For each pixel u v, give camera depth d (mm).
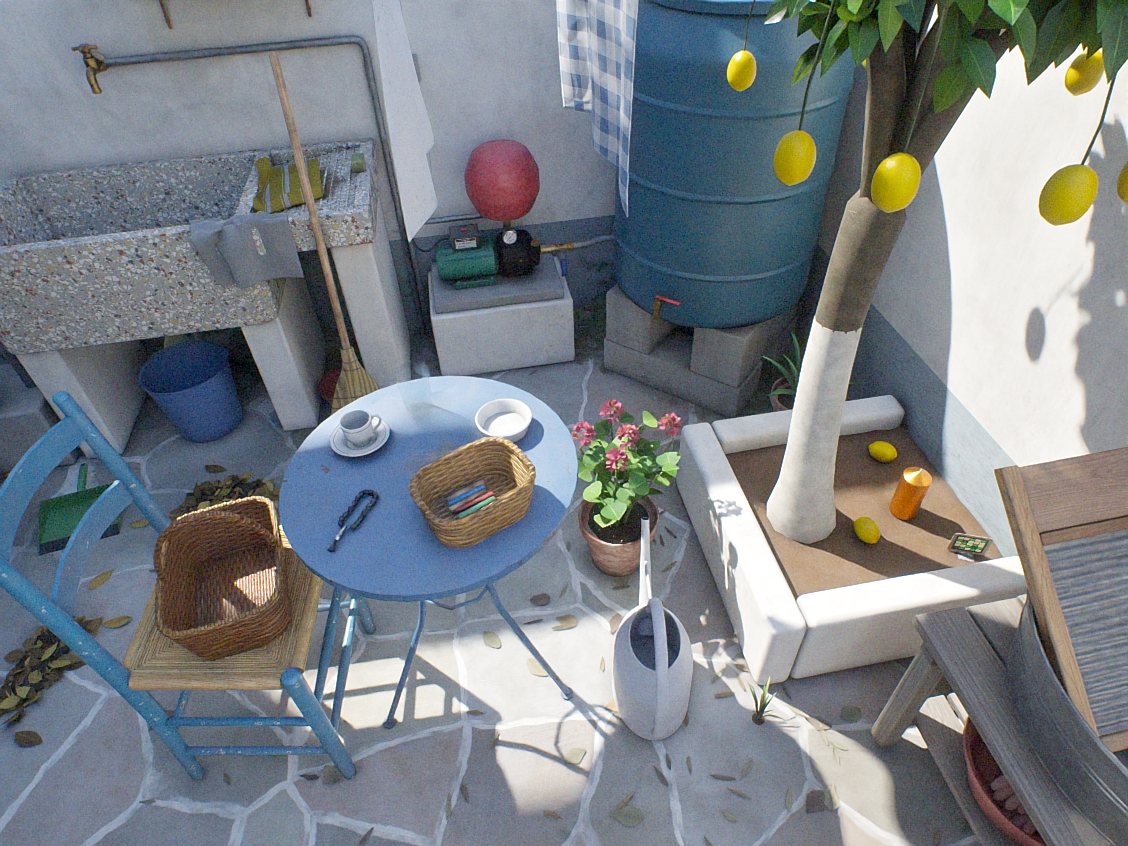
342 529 1211
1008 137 1562
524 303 2519
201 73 2134
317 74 2193
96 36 2023
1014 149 1550
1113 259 1350
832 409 1562
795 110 1785
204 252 1914
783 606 1605
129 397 2515
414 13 2129
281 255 1980
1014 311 1621
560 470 1309
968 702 1226
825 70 890
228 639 1302
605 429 1868
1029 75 974
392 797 1576
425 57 2215
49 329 2024
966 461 1864
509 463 1270
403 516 1241
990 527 1807
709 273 2099
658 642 1468
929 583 1636
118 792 1601
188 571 1446
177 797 1589
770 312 2226
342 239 1990
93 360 2313
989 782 1430
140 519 2202
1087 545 1143
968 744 1387
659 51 1779
